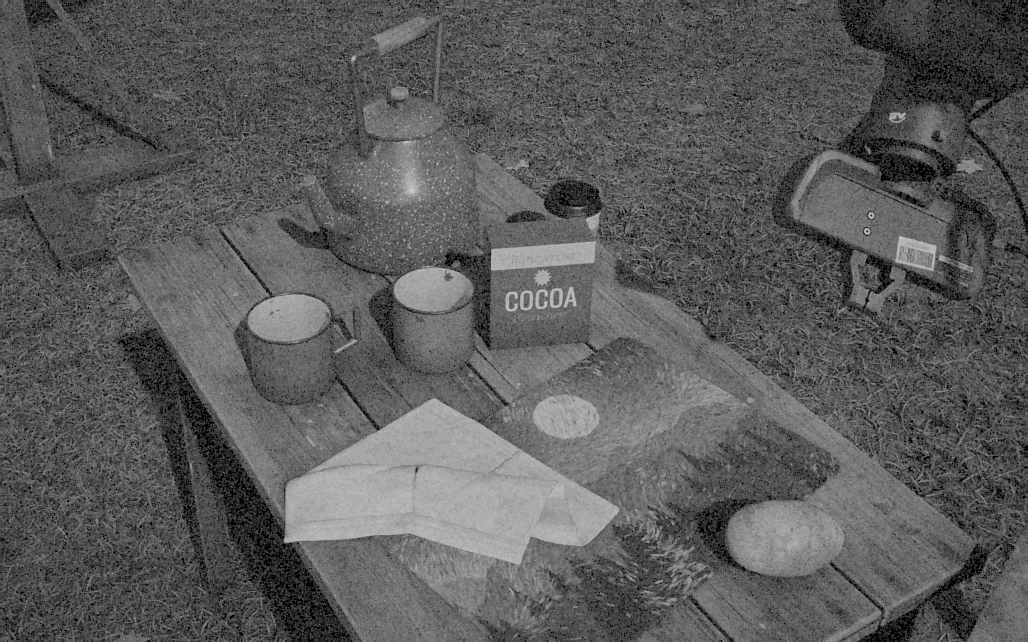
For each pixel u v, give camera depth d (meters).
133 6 3.626
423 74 3.199
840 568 1.054
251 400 1.242
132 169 2.738
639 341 1.319
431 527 1.081
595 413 1.219
